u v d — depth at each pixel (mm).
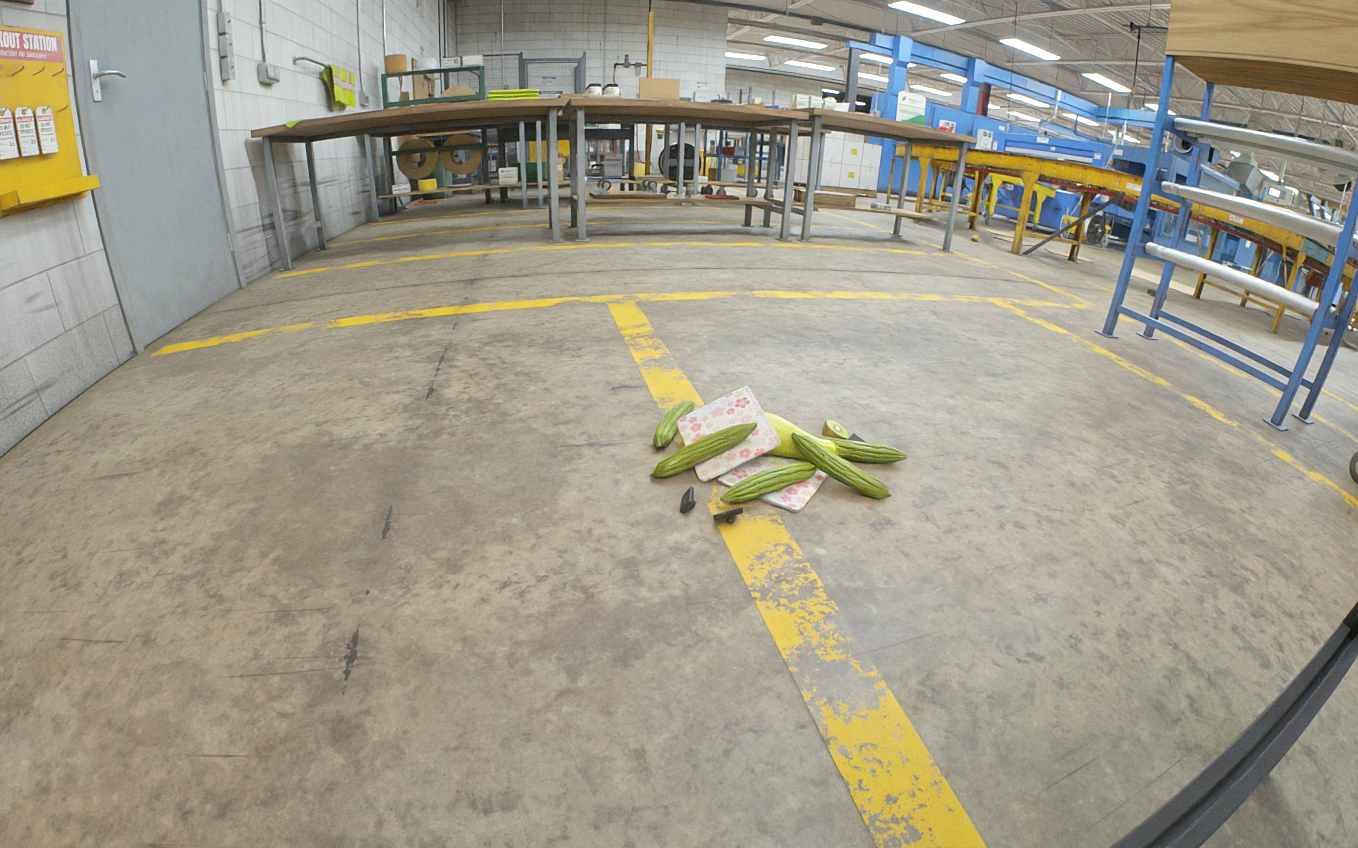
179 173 1627
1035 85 10230
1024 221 3866
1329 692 259
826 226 4128
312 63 2818
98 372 1250
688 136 11510
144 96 1307
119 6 1030
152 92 1348
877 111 9948
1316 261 3763
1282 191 6605
